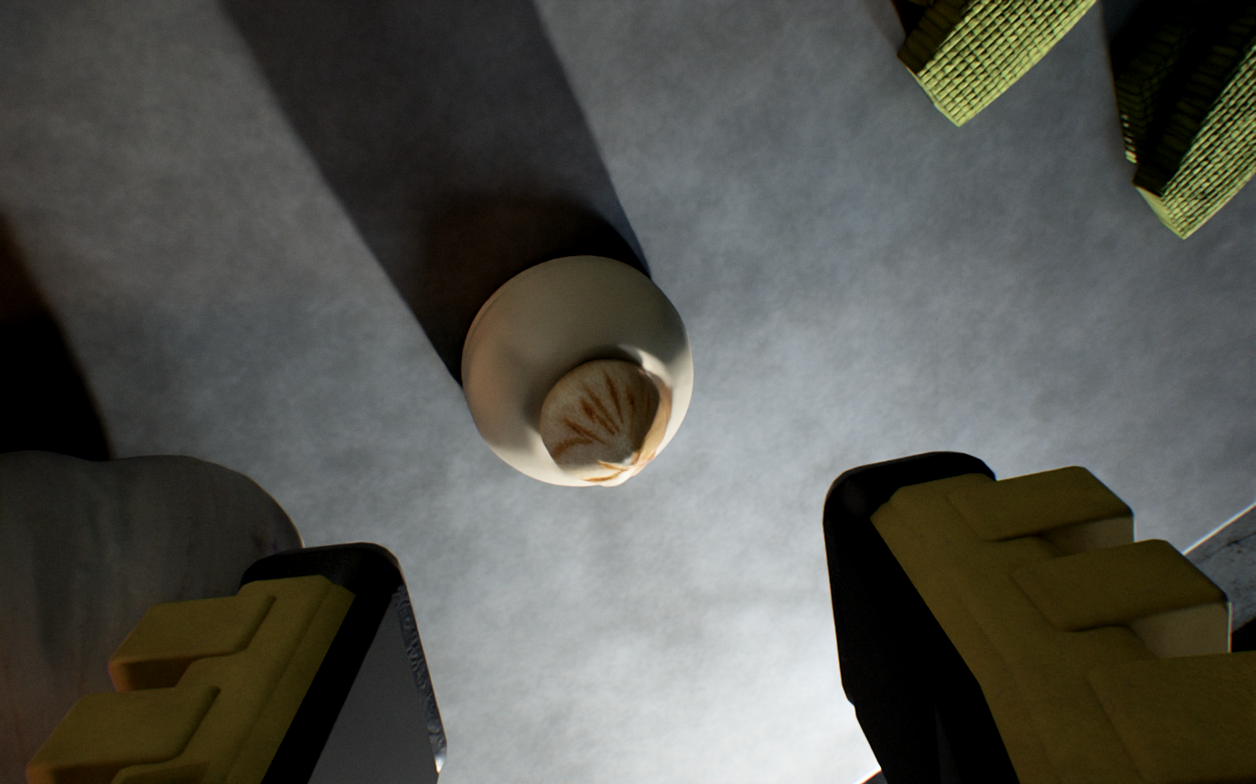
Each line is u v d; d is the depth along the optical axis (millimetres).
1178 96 149
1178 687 66
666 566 167
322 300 131
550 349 128
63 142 115
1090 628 72
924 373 164
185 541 108
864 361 160
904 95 142
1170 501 193
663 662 176
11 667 97
